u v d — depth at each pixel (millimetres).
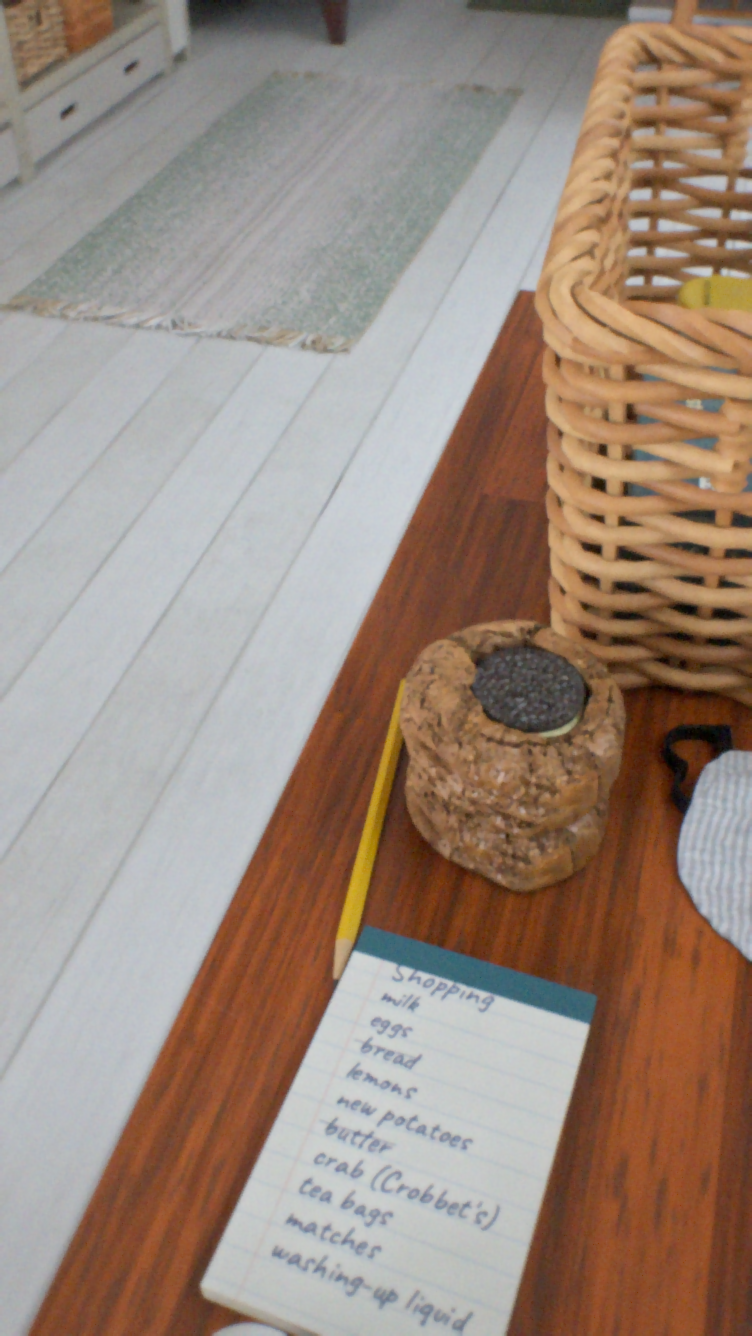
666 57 687
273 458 2296
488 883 487
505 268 2897
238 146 3507
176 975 1457
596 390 449
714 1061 428
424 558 646
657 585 518
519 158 3427
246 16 4542
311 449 2317
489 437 735
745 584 510
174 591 2002
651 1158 403
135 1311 369
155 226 3093
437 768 450
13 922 1517
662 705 561
